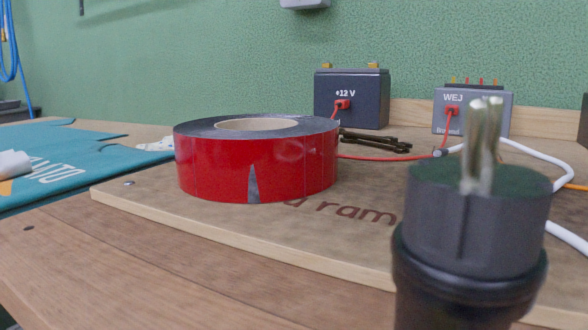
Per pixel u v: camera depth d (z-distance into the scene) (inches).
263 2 27.66
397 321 3.58
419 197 3.02
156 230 8.74
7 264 6.72
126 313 5.54
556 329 4.80
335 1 24.74
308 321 5.47
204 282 6.54
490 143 3.29
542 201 2.54
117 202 9.96
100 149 20.50
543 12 18.37
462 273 2.77
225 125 12.21
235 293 6.22
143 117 38.55
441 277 2.79
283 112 29.18
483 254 2.68
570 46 18.05
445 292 2.77
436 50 22.16
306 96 27.77
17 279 6.21
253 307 5.83
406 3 22.35
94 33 40.12
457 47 21.46
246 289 6.34
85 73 42.93
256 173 9.10
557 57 18.58
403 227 3.42
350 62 25.32
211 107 33.02
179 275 6.76
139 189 10.48
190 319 5.48
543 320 4.84
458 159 3.67
